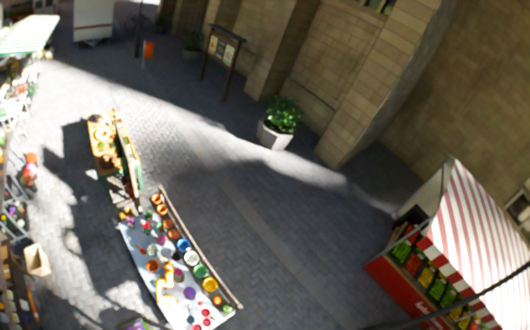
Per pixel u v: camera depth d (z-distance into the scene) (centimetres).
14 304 90.5
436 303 269.2
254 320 268.1
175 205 370.4
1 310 65.8
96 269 233.0
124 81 600.2
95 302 198.6
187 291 187.6
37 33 272.4
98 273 230.4
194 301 198.1
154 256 216.9
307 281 343.1
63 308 165.4
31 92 361.7
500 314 122.7
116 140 224.7
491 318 126.7
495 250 186.4
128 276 249.7
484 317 135.7
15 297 97.3
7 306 74.8
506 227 212.8
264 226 403.8
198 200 396.3
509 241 195.3
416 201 492.4
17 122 288.6
